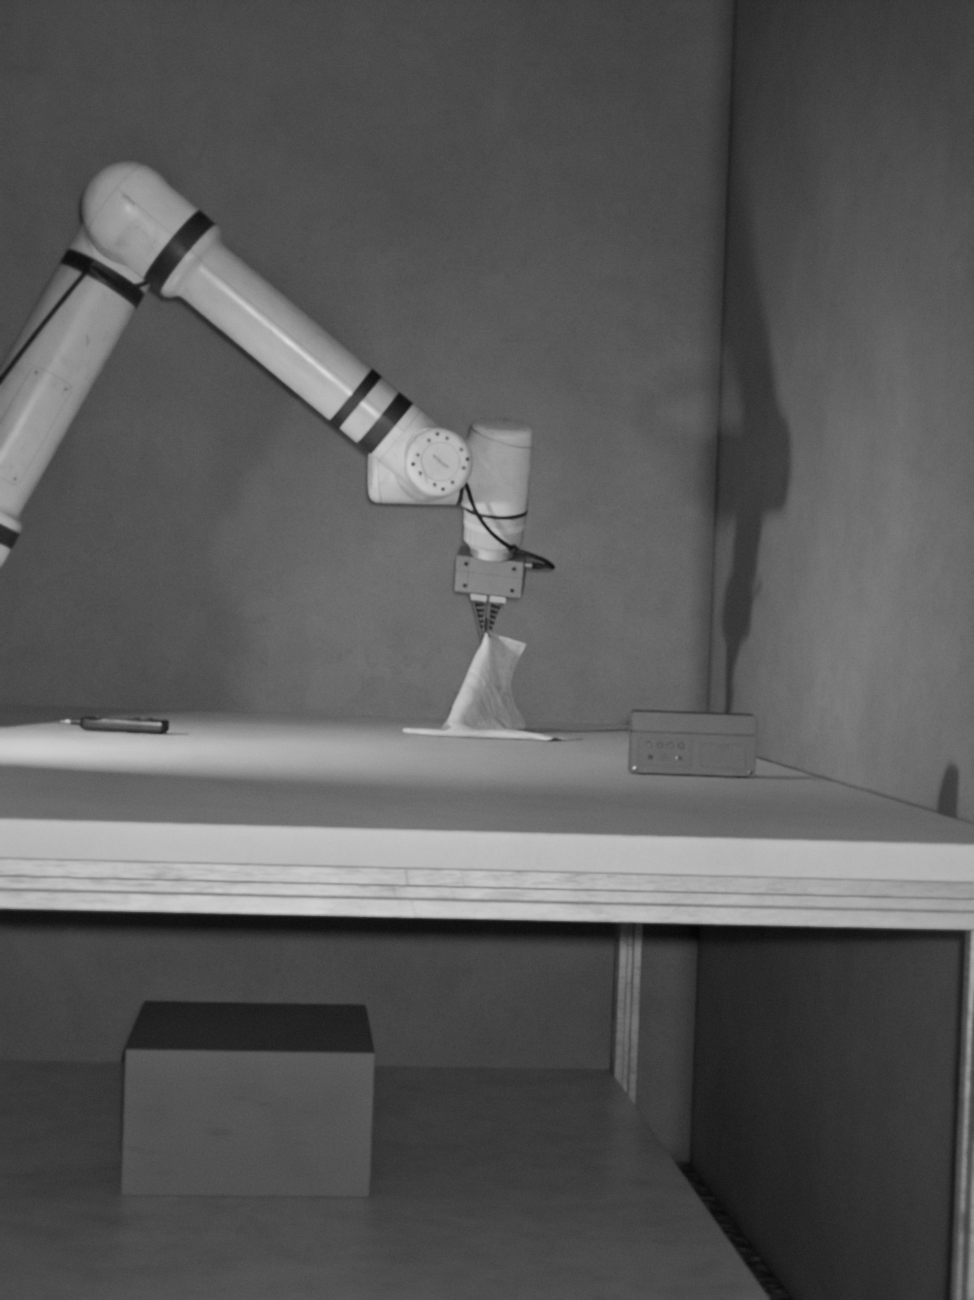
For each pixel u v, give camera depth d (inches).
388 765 92.78
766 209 136.89
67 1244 97.45
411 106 146.96
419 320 147.28
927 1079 97.42
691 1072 150.45
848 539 114.29
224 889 64.65
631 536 149.29
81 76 144.31
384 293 146.97
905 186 106.03
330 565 146.85
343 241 146.57
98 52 144.41
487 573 121.19
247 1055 106.41
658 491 149.46
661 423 149.40
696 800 79.84
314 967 147.19
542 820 69.26
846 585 114.36
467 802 75.14
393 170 146.89
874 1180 105.20
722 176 149.61
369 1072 107.08
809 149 126.05
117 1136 117.81
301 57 146.02
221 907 64.27
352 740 110.88
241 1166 106.47
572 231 148.43
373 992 147.70
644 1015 149.98
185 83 145.13
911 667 102.14
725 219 149.69
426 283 147.30
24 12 143.79
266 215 145.93
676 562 149.70
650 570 149.49
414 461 111.01
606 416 148.94
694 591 149.88
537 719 148.73
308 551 146.66
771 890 66.09
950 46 99.55
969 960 67.97
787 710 126.48
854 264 115.08
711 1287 94.64
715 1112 142.42
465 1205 106.47
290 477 146.42
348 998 147.51
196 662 145.89
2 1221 100.71
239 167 145.66
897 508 105.41
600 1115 127.25
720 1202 139.89
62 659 144.82
